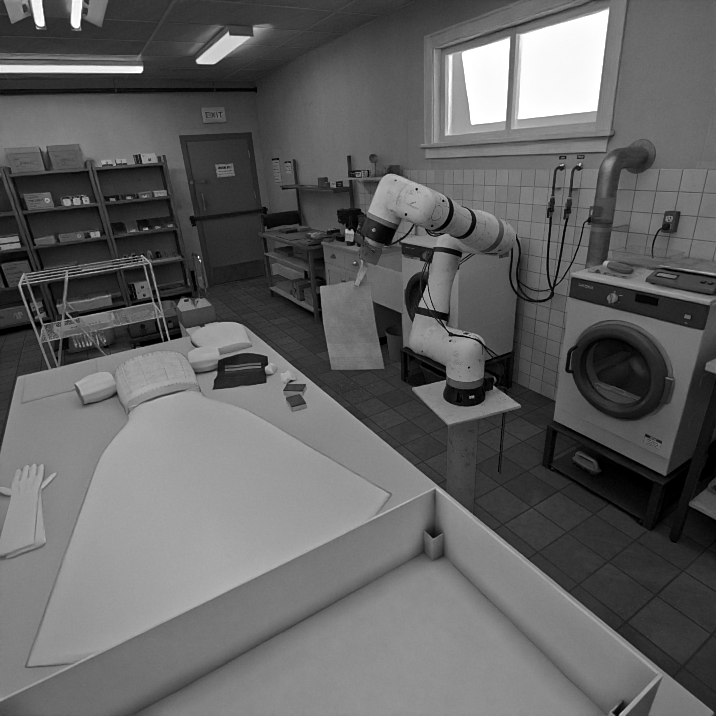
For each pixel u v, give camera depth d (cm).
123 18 331.6
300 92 526.8
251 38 414.7
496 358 332.9
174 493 128.3
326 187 488.7
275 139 619.8
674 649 162.8
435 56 340.1
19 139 523.4
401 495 122.5
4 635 91.1
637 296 192.0
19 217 514.6
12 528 117.5
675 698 73.4
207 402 172.7
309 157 549.8
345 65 437.8
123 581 101.5
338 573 91.1
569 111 272.7
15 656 86.9
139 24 348.7
